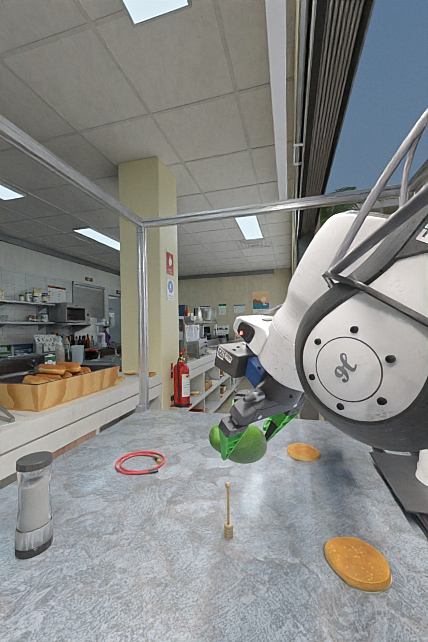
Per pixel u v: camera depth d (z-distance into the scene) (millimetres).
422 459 743
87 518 667
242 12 1368
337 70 856
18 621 442
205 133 2184
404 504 644
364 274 158
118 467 904
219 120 2052
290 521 644
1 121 784
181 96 1838
